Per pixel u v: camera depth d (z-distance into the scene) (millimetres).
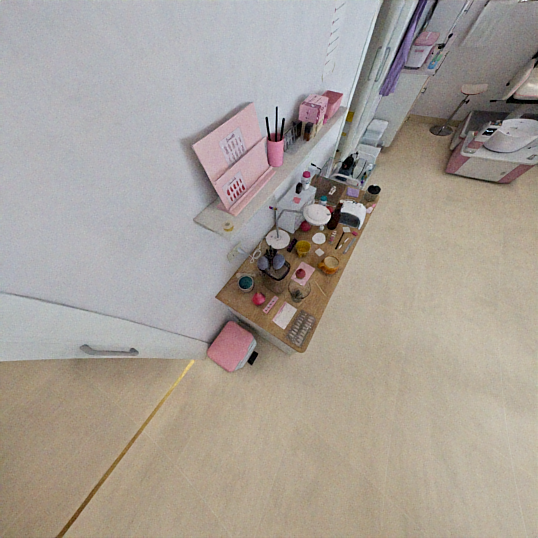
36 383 1529
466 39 2871
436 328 1728
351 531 1187
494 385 1540
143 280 596
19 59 298
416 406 1450
